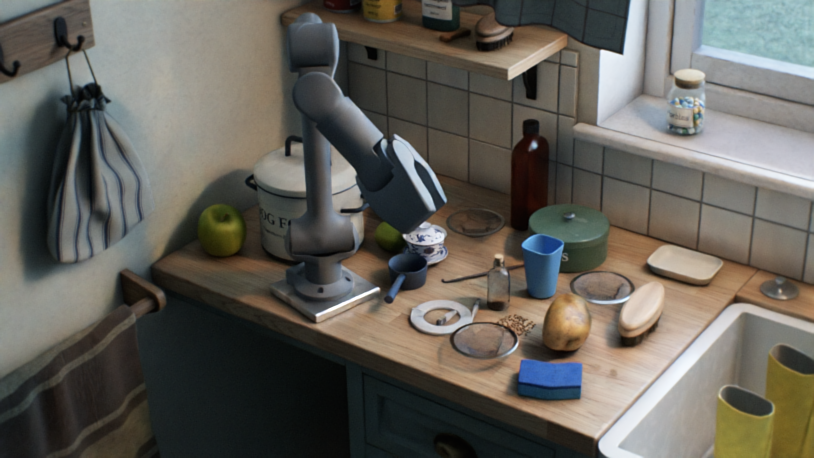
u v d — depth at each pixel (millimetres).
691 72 2535
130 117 2430
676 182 2546
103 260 2469
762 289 2445
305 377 3101
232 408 2905
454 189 2826
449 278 2508
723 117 2633
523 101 2679
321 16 2673
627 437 2110
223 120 2638
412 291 2470
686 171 2524
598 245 2512
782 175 2409
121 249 2500
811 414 2258
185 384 2754
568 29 1521
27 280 2331
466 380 2221
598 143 2587
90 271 2449
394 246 2571
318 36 1974
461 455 2296
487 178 2811
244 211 2755
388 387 2358
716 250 2554
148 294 2484
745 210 2484
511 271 2527
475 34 2489
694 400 2322
